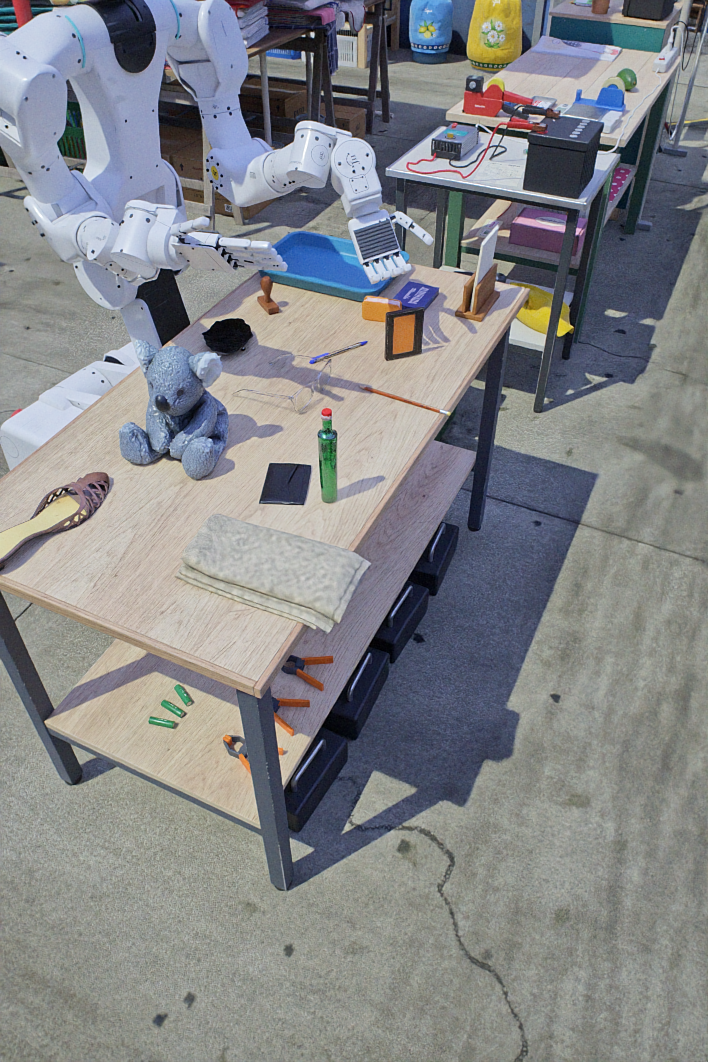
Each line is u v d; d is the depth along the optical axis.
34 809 1.662
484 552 2.214
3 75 1.270
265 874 1.567
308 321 1.695
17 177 3.866
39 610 2.058
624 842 1.614
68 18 1.308
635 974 1.432
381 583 1.791
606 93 2.622
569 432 2.614
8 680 1.899
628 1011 1.388
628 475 2.457
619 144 2.492
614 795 1.689
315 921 1.502
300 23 3.693
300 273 1.848
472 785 1.707
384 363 1.576
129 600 1.128
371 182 1.462
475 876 1.565
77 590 1.141
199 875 1.565
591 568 2.171
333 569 1.128
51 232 1.498
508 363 2.915
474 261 3.519
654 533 2.271
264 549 1.157
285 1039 1.357
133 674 1.609
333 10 3.722
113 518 1.251
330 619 1.100
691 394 2.778
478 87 2.577
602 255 3.574
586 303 2.926
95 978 1.425
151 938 1.477
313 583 1.108
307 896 1.536
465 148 2.407
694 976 1.428
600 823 1.644
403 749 1.770
